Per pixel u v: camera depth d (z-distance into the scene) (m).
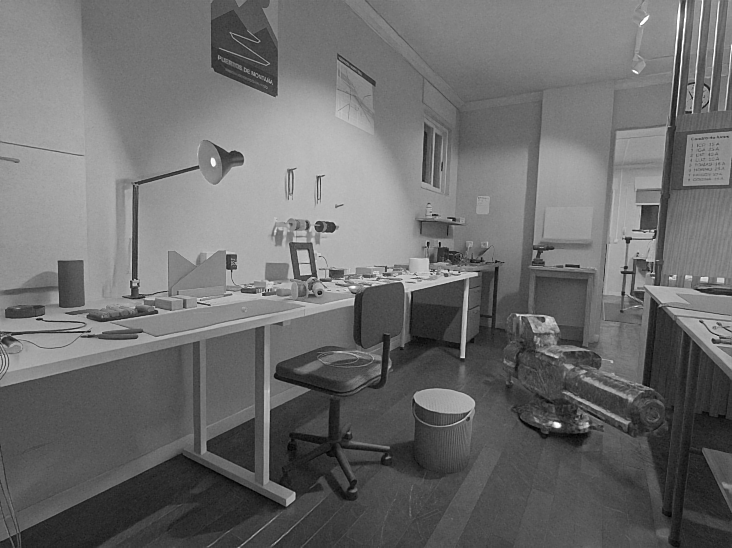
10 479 1.239
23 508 1.274
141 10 1.479
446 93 4.164
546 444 1.936
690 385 1.247
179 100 1.637
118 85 1.430
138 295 1.463
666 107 3.644
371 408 2.290
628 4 2.587
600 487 1.600
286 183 2.221
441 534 1.319
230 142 1.874
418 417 1.726
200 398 1.657
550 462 1.776
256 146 2.013
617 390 1.647
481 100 4.434
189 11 1.645
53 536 1.251
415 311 3.759
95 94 1.369
